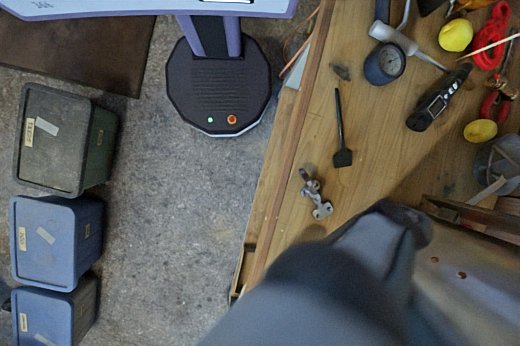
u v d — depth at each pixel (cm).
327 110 31.6
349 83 31.4
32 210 83.8
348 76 29.6
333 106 31.6
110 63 101.9
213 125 90.9
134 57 103.2
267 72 90.3
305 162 32.5
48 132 80.0
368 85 31.8
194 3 22.2
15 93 97.4
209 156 117.3
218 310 134.1
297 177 32.7
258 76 90.0
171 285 126.8
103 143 98.1
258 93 91.2
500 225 22.3
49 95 77.8
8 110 98.1
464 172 37.2
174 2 21.7
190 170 117.1
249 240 103.7
